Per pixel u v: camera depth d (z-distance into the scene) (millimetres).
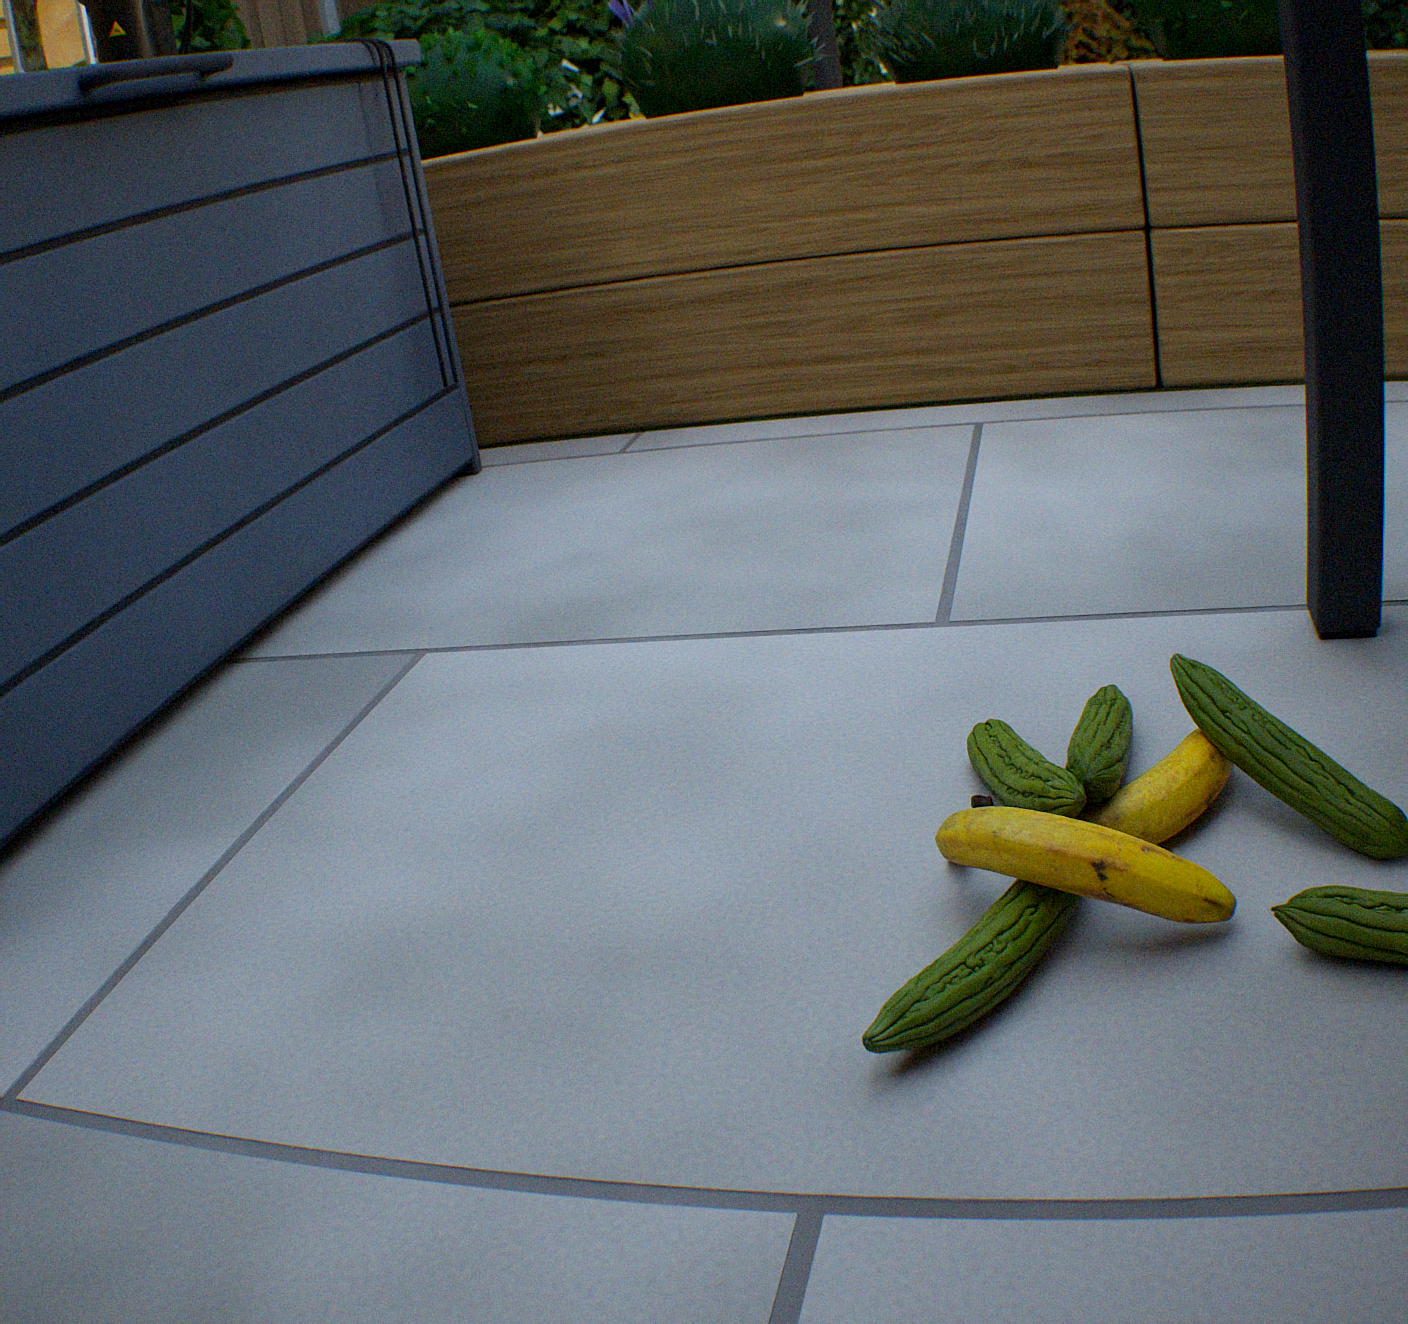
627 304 1738
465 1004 706
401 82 1543
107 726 1034
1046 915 649
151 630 1095
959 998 603
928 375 1680
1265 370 1565
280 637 1291
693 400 1771
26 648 946
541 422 1836
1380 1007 572
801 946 708
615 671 1082
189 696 1187
